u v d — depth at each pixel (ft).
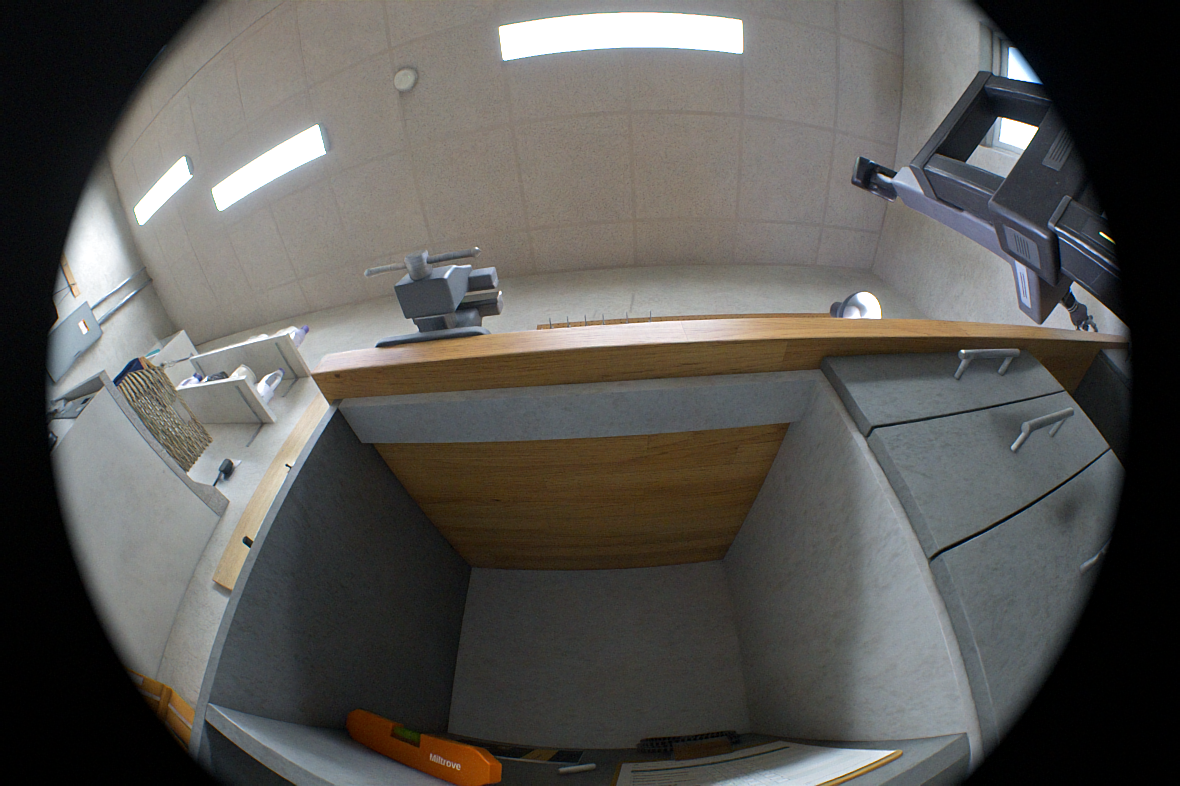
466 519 1.968
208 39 2.279
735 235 6.275
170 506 2.082
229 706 0.414
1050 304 1.151
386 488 1.596
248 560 0.737
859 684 0.696
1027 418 0.758
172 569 1.875
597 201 5.968
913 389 0.988
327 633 0.961
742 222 6.107
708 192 5.773
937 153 1.511
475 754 0.638
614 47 4.142
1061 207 0.611
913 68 3.184
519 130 5.096
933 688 0.406
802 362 1.204
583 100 4.774
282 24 2.847
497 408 1.280
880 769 0.314
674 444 1.497
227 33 2.425
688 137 5.136
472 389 1.299
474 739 1.446
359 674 1.046
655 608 2.182
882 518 0.783
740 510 1.899
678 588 2.276
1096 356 1.003
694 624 2.055
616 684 1.797
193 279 6.153
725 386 1.206
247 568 0.715
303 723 0.647
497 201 5.936
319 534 1.076
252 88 3.554
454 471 1.646
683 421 1.320
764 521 1.684
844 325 1.182
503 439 1.391
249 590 0.681
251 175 4.664
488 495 1.777
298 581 0.905
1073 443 0.585
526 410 1.285
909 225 4.925
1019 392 0.867
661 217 6.138
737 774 0.618
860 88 3.984
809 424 1.251
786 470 1.454
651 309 5.453
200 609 1.872
